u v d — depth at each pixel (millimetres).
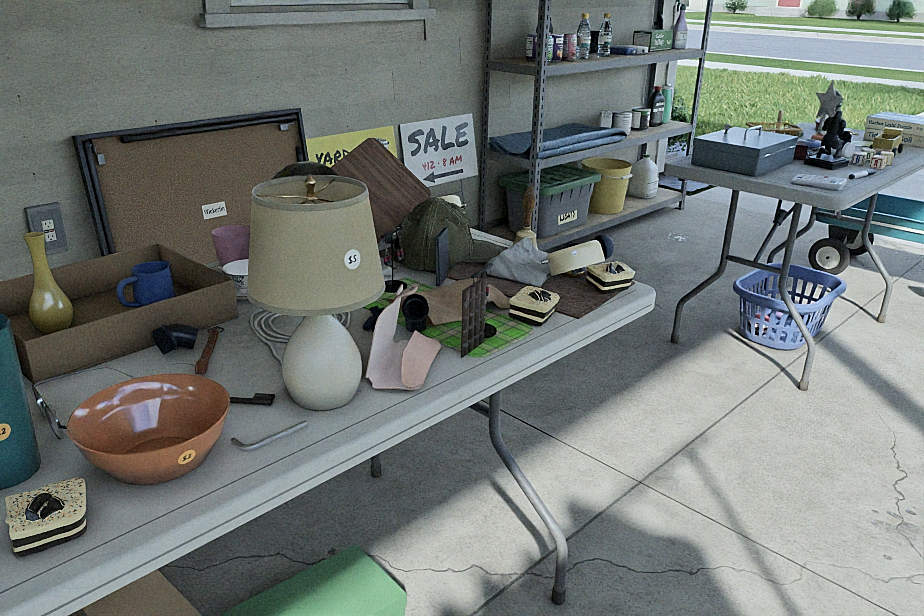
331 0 2901
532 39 3494
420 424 1100
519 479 1694
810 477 2177
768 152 2422
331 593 1581
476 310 1233
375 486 2104
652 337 3005
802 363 2824
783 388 2649
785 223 4444
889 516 2024
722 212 4629
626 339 2985
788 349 2911
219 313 1333
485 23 3477
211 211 2725
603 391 2608
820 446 2323
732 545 1910
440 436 2336
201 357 1203
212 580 1769
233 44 2672
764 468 2213
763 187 2341
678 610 1711
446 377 1177
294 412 1076
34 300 1251
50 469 944
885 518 2016
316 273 950
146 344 1245
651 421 2437
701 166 2524
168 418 1016
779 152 2486
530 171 3535
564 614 1694
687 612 1706
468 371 1196
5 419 878
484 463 2212
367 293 998
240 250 1514
